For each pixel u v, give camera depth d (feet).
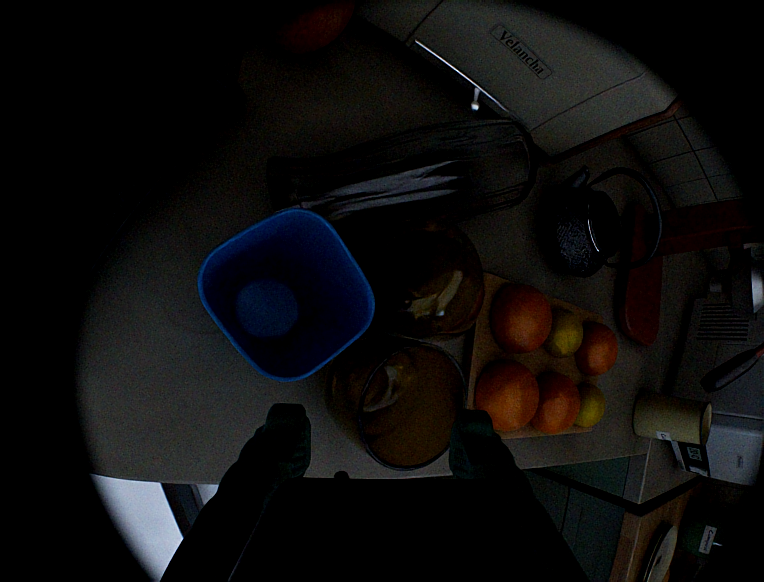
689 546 2.559
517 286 1.013
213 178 0.620
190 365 0.615
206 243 0.622
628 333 1.638
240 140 0.643
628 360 1.755
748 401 1.688
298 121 0.712
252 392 0.687
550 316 1.028
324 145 0.753
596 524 2.322
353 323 0.521
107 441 0.522
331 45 0.739
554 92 0.880
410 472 0.932
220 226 0.635
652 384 2.003
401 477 0.917
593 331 1.278
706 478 3.170
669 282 2.163
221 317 0.422
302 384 0.749
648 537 2.118
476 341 1.003
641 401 1.807
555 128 1.029
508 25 0.685
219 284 0.474
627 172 1.008
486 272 1.015
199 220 0.611
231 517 0.248
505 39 0.732
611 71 0.746
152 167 0.504
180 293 0.599
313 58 0.717
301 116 0.715
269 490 0.309
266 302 0.689
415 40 0.773
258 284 0.678
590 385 1.316
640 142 1.737
